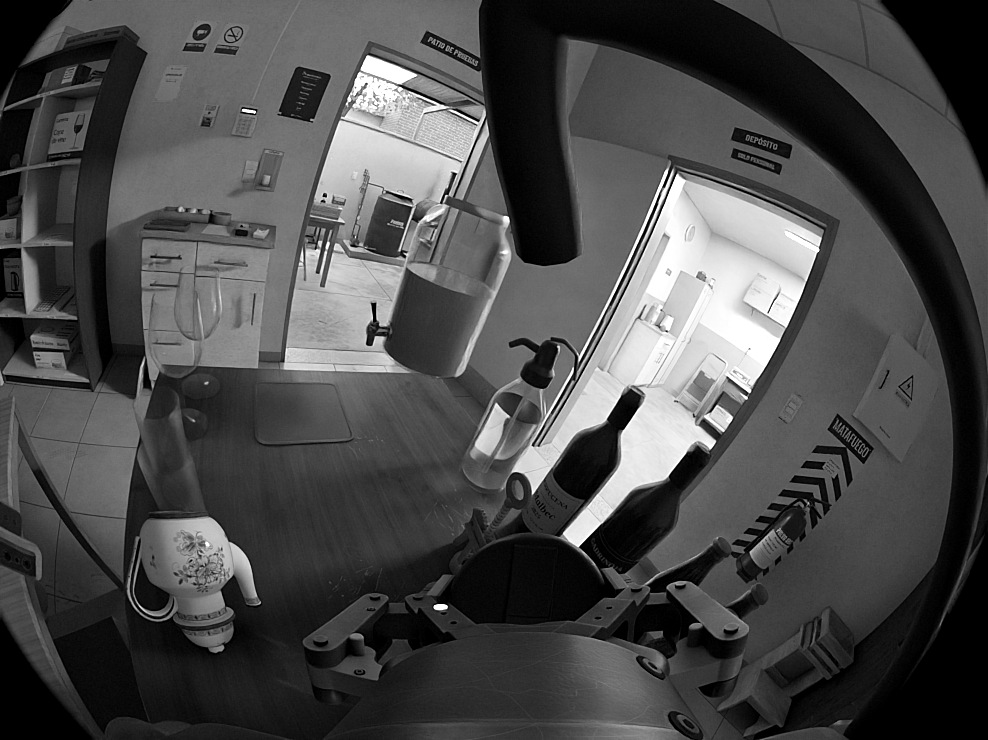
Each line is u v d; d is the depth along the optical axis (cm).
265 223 152.3
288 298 183.4
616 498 205.2
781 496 99.5
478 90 166.7
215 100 97.8
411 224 578.3
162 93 75.7
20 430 15.6
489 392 246.3
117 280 110.4
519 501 32.5
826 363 88.8
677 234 369.0
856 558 56.0
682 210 347.8
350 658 7.3
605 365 440.6
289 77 112.6
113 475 77.2
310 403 57.5
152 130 84.4
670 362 459.6
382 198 478.9
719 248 416.8
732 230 353.5
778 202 103.5
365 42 119.2
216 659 16.2
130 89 58.8
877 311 65.5
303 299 297.0
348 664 6.9
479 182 206.8
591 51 176.7
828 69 49.8
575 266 192.7
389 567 36.6
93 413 89.1
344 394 64.4
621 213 168.6
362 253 491.3
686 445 328.2
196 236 105.8
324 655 6.5
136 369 128.8
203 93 91.2
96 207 75.2
